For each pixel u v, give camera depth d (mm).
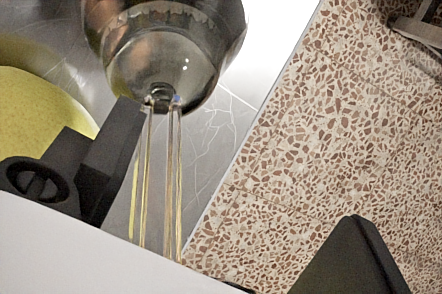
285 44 280
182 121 277
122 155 88
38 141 190
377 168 1491
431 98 1465
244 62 276
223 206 1356
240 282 1477
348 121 1390
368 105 1393
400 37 1346
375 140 1448
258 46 275
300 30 280
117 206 283
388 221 1592
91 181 77
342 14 1261
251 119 291
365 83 1363
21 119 187
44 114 193
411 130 1483
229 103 282
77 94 252
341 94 1349
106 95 257
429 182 1593
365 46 1319
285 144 1348
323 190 1451
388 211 1575
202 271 1414
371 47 1327
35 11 230
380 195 1537
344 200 1493
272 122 1310
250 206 1385
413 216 1626
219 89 277
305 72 1288
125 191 281
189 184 293
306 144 1371
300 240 1493
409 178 1554
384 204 1557
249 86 283
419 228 1659
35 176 74
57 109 199
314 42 1264
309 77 1297
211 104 279
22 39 233
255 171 1348
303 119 1338
